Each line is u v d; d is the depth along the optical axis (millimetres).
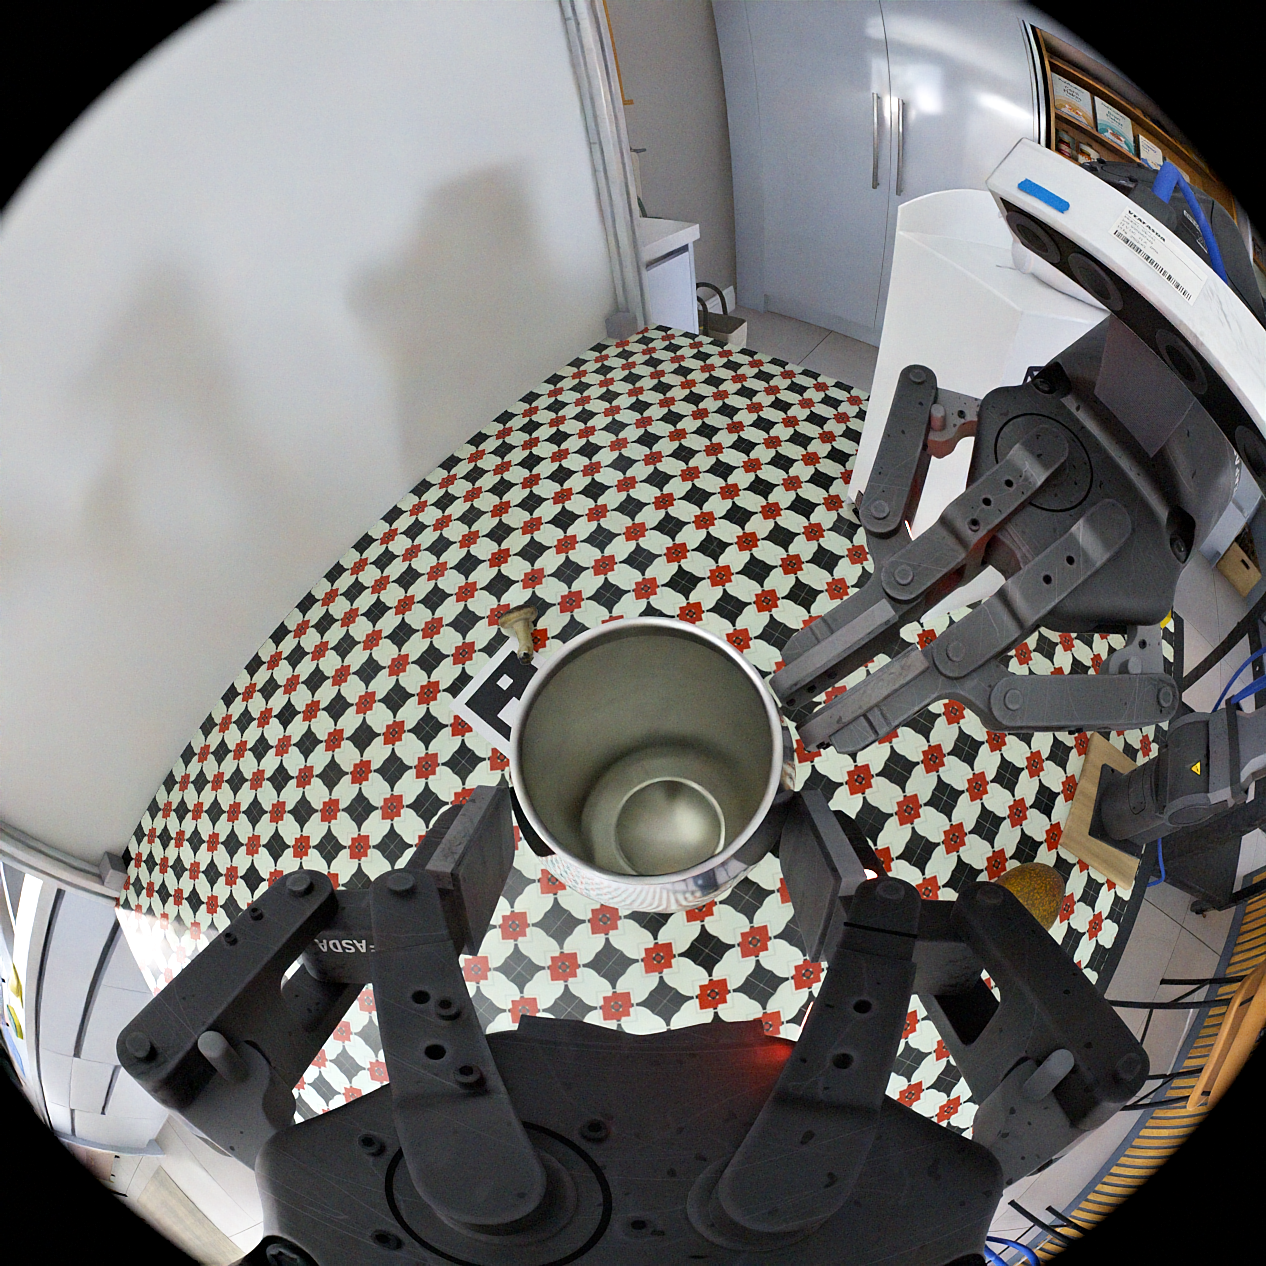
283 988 66
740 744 170
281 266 344
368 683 522
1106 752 361
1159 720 75
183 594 441
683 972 356
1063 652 433
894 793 402
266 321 371
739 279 2257
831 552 530
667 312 1095
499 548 587
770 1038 51
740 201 1845
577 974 364
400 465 627
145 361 279
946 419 128
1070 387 100
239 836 447
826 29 732
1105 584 91
